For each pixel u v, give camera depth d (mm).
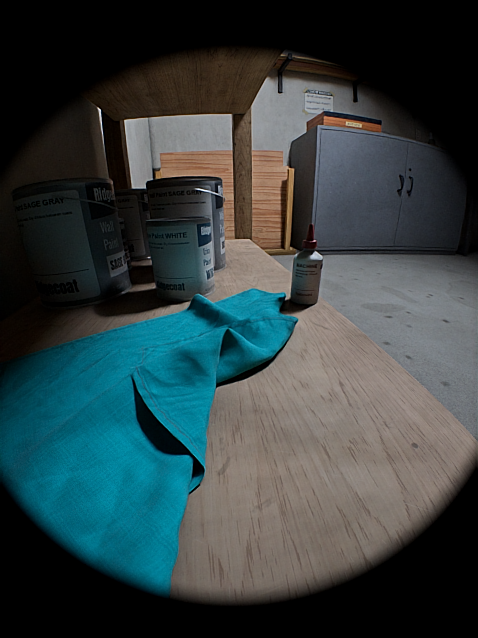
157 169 1973
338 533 108
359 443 155
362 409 182
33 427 168
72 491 125
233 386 211
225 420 179
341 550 100
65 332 311
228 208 1810
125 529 107
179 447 150
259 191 1785
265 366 236
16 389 206
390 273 1412
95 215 357
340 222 1786
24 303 496
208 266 400
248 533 111
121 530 107
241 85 587
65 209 324
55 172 608
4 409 183
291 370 229
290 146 1993
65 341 289
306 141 1677
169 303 391
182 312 353
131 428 167
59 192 312
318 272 347
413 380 208
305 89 1780
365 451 150
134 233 669
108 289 408
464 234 2508
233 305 373
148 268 610
